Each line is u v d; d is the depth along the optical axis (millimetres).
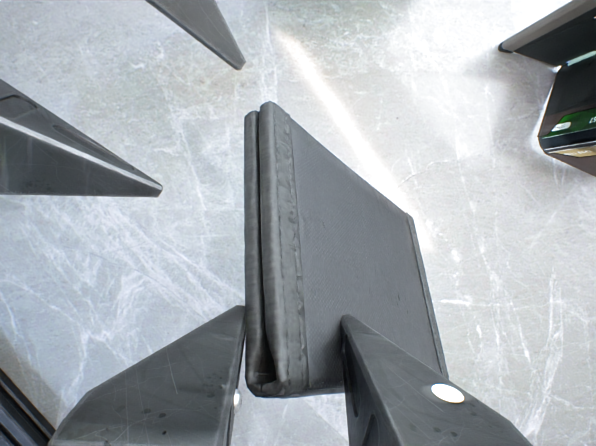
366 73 246
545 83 252
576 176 261
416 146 253
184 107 243
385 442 69
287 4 238
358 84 246
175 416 65
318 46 242
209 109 244
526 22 246
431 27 244
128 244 253
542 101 253
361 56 244
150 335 261
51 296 255
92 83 239
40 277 253
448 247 263
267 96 245
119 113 242
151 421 63
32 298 254
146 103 242
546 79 252
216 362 83
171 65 240
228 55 115
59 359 260
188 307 260
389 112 250
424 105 250
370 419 80
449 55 247
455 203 259
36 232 249
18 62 235
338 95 247
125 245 253
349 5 240
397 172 255
